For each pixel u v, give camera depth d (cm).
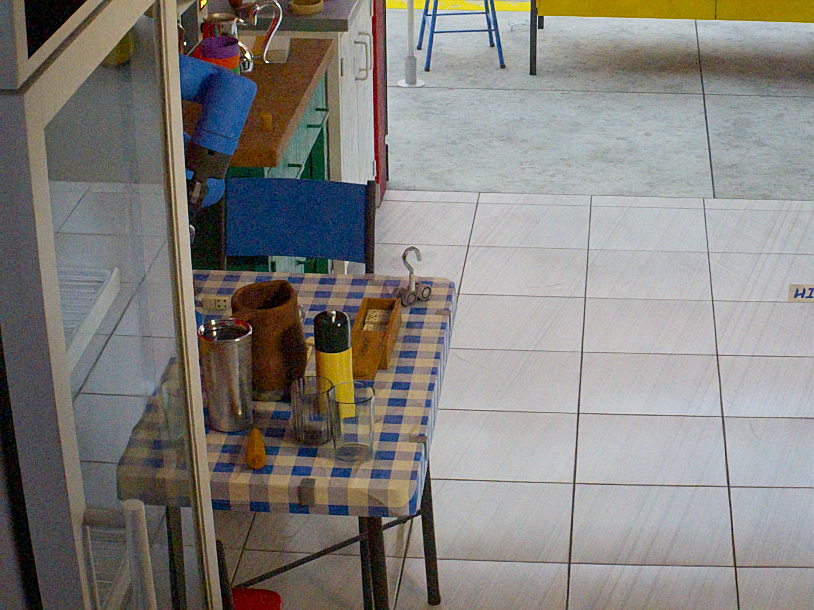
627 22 777.6
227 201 383.0
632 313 512.4
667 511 414.3
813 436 448.5
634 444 443.2
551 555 395.9
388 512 282.3
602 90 692.9
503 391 467.1
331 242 384.0
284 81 427.4
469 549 397.2
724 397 467.1
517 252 549.8
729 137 648.0
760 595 382.8
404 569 388.5
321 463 287.5
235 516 405.7
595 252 551.4
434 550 371.1
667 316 511.1
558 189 598.1
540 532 404.6
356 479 283.3
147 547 181.4
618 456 437.5
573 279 532.7
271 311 300.3
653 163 622.2
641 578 388.1
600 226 570.2
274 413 302.3
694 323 507.2
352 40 510.3
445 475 426.9
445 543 399.1
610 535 404.2
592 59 728.4
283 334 302.5
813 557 397.0
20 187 162.7
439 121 656.4
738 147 638.7
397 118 658.4
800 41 758.4
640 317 510.1
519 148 632.7
